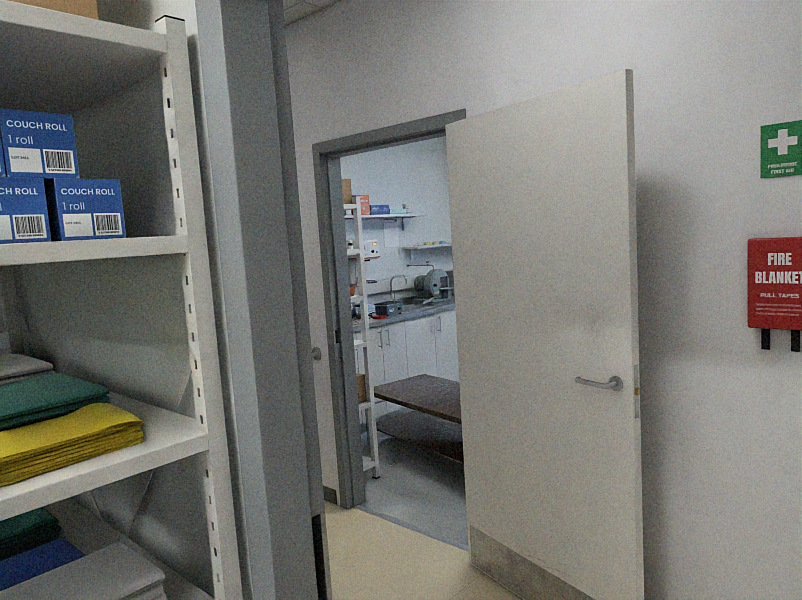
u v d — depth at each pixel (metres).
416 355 5.174
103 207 0.969
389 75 2.842
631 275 1.887
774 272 1.836
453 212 2.606
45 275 1.681
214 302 1.075
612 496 2.042
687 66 1.965
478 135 2.411
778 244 1.820
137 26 1.140
